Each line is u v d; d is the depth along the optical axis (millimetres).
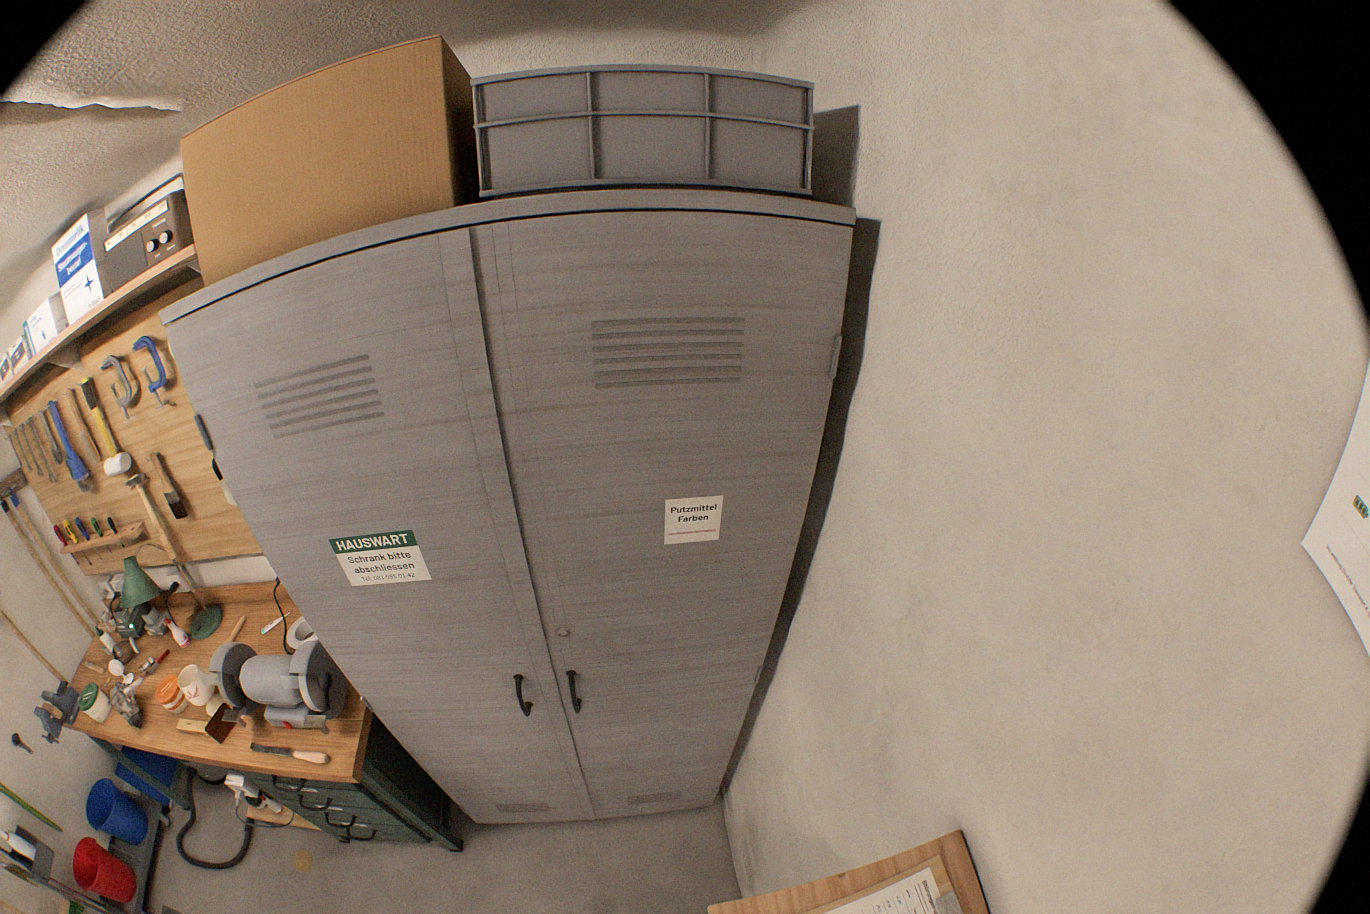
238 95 350
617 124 403
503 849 1540
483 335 505
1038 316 269
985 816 366
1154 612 194
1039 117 169
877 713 617
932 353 428
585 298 494
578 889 1429
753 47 537
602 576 782
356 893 1333
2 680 689
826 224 445
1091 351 226
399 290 454
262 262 387
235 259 409
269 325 441
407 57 299
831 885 378
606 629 872
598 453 632
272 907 1201
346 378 511
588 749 1200
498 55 527
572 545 732
